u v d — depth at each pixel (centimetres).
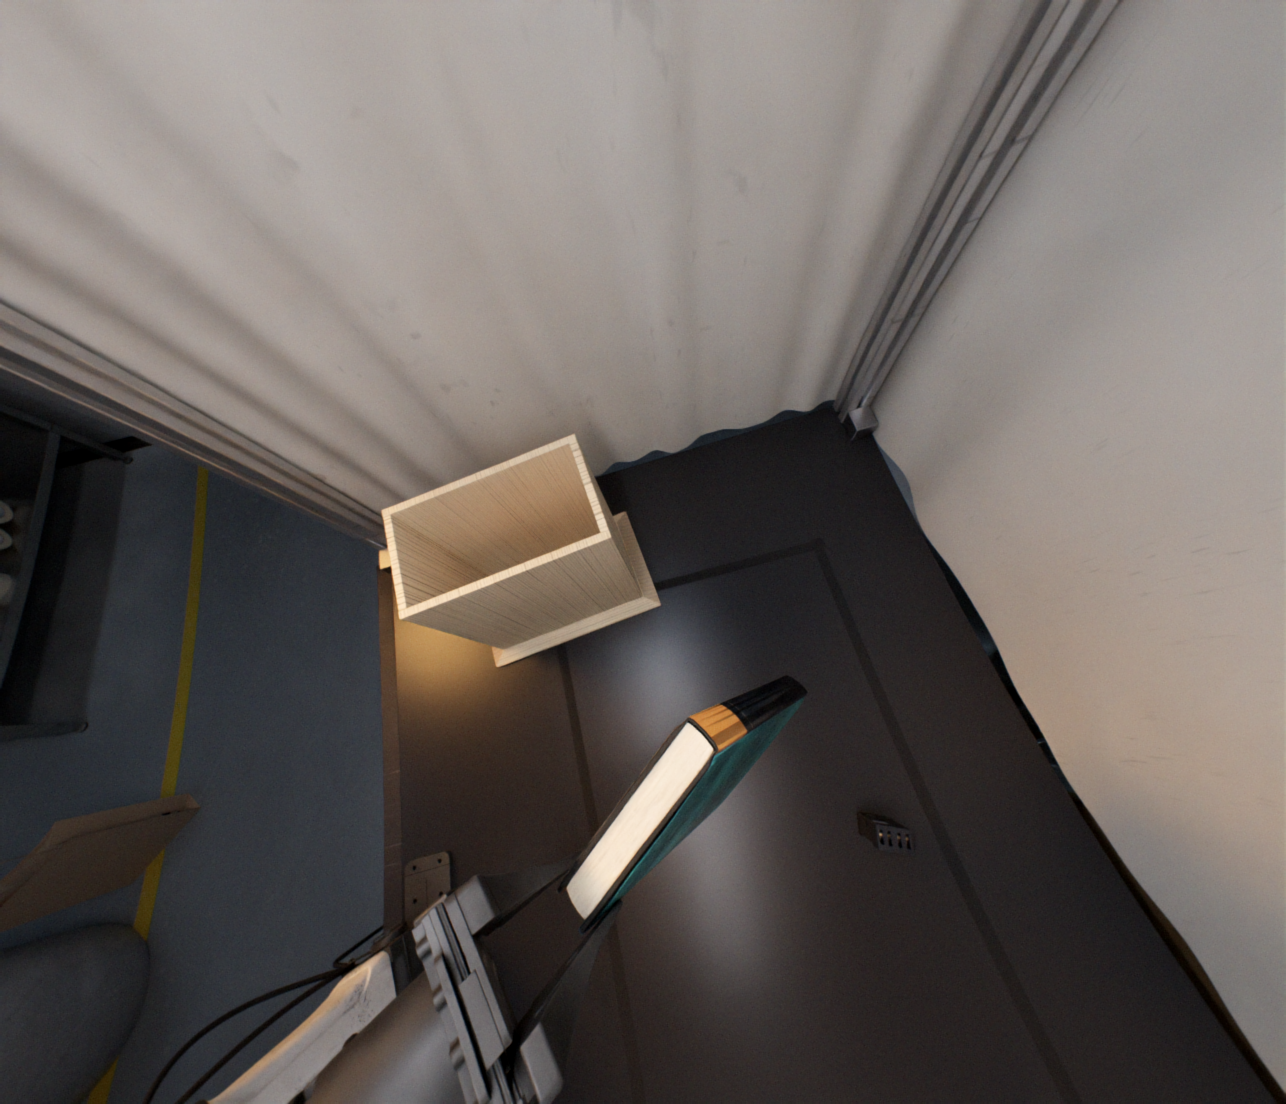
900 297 59.6
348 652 183.5
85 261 42.3
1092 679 54.6
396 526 57.2
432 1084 21.7
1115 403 44.2
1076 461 49.2
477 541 70.2
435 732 78.7
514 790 73.6
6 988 137.8
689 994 62.4
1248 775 44.6
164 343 49.4
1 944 171.5
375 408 62.1
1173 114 38.1
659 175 43.6
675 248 50.5
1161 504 43.7
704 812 37.7
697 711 72.5
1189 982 56.9
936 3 39.4
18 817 184.7
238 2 31.7
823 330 67.9
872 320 66.4
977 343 56.9
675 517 83.4
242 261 44.1
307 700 180.0
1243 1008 54.7
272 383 55.7
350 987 51.9
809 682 71.1
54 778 187.3
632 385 70.0
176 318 47.3
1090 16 39.0
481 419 67.2
